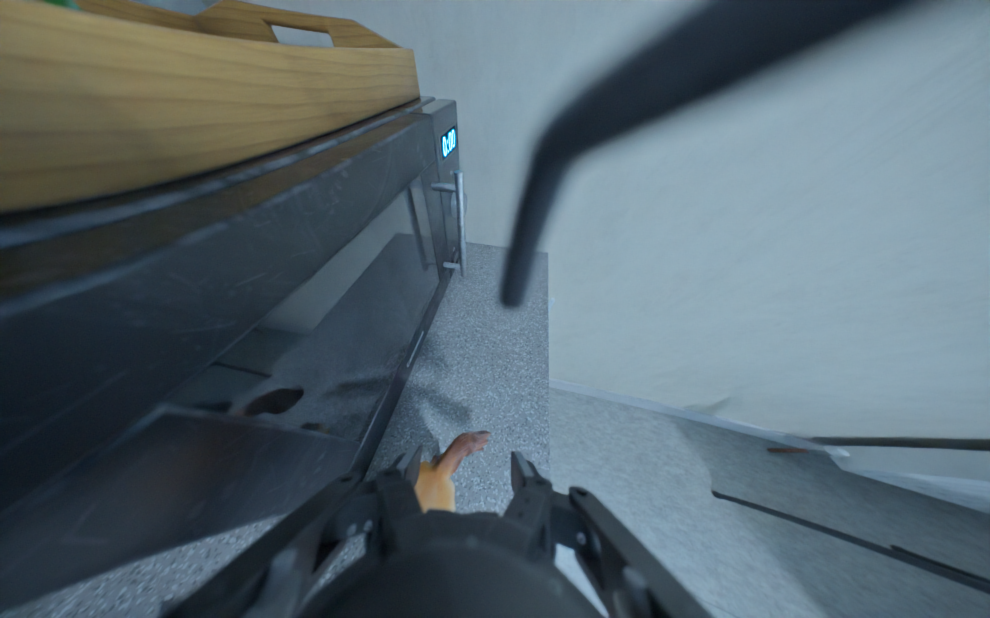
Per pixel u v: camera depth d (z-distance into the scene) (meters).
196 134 0.111
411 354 0.307
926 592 0.863
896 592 0.854
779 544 0.882
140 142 0.099
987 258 0.419
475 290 0.449
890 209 0.382
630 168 0.383
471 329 0.385
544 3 0.284
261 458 0.124
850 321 0.538
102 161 0.093
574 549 0.097
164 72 0.103
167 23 0.284
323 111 0.168
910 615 0.832
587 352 0.871
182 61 0.107
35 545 0.075
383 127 0.202
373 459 0.262
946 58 0.289
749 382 0.792
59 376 0.069
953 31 0.278
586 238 0.497
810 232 0.415
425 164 0.249
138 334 0.078
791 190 0.375
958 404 0.675
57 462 0.073
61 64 0.087
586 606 0.059
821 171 0.355
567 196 0.437
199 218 0.091
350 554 0.217
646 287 0.567
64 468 0.074
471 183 0.457
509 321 0.398
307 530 0.077
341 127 0.185
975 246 0.408
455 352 0.355
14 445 0.068
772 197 0.384
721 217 0.416
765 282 0.498
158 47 0.102
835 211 0.389
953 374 0.603
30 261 0.072
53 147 0.086
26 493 0.071
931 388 0.650
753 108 0.317
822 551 0.885
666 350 0.752
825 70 0.294
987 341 0.527
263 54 0.133
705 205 0.405
